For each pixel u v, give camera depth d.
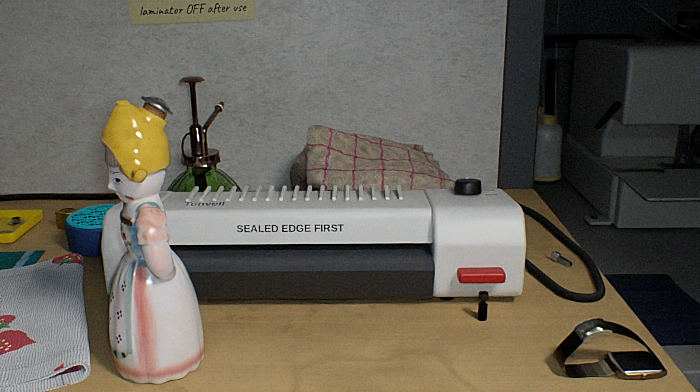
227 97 0.926
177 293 0.506
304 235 0.622
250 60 0.911
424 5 0.887
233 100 0.927
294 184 0.904
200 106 0.930
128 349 0.503
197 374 0.524
